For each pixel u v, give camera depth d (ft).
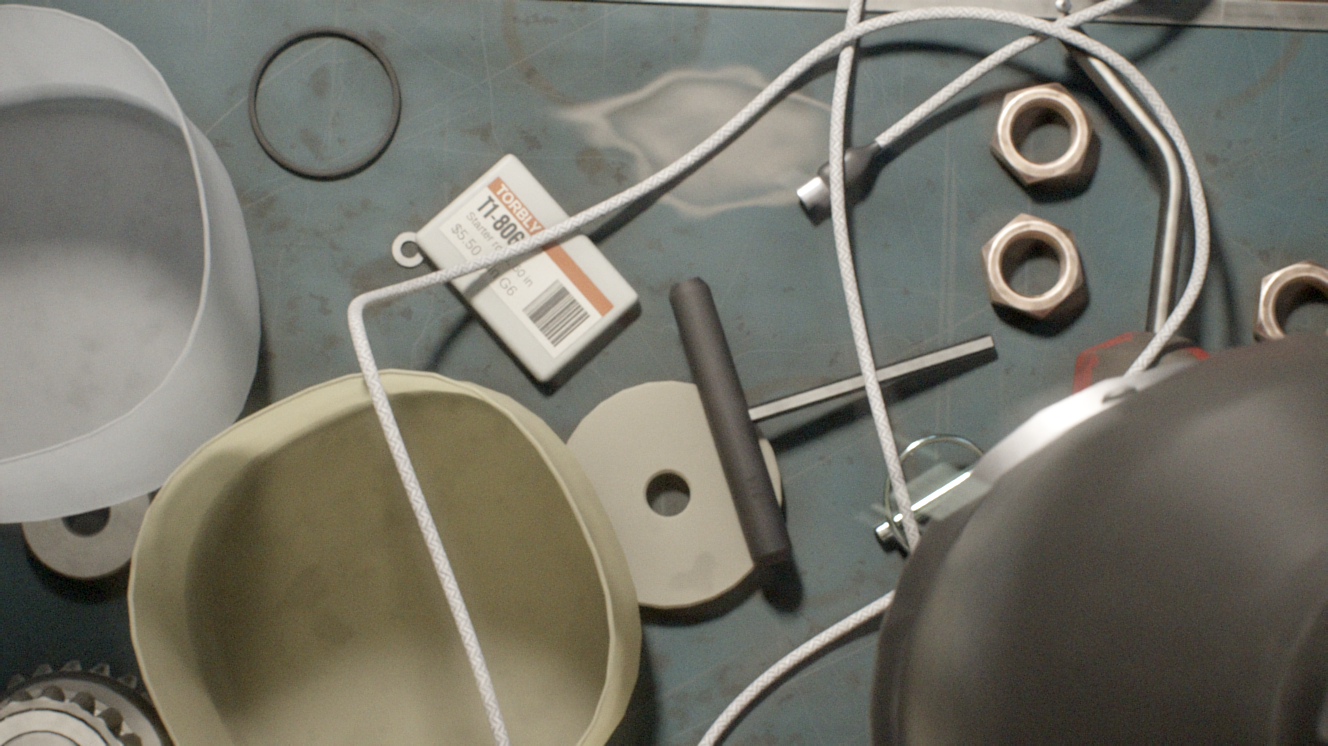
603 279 3.986
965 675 1.372
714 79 4.036
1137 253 4.016
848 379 3.957
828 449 3.995
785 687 3.970
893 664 1.674
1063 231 3.978
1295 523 1.244
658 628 3.977
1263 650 1.188
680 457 3.962
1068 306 4.010
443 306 4.011
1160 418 1.341
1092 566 1.285
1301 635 1.156
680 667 3.973
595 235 4.019
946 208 4.021
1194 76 4.035
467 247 3.986
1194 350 3.852
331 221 4.021
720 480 3.960
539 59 4.038
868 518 3.988
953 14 3.971
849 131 4.030
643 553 3.952
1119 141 4.028
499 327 3.979
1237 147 4.027
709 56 4.038
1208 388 1.345
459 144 4.029
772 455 3.963
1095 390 1.691
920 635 1.594
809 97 4.033
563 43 4.040
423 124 4.031
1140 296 4.011
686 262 4.016
